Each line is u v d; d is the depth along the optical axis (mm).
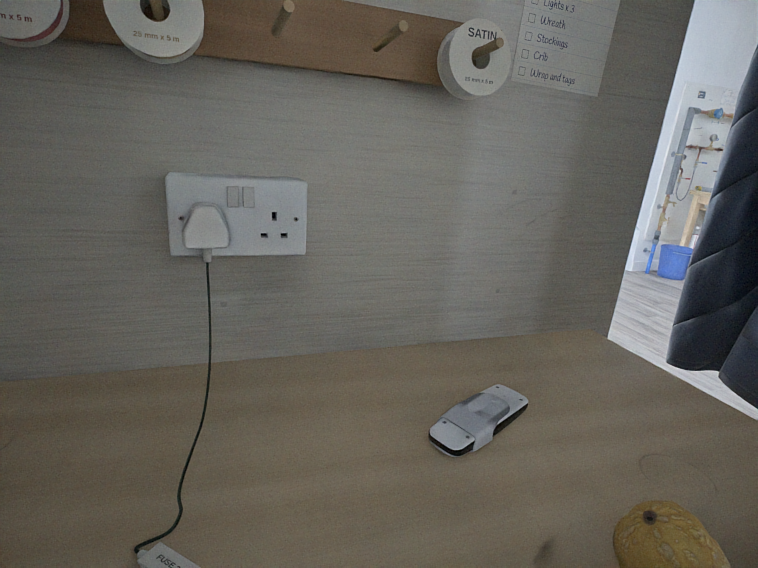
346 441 464
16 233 479
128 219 511
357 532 361
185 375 557
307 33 494
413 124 586
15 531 337
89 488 381
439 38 544
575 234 736
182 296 558
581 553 359
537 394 582
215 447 440
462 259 678
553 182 689
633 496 424
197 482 397
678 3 661
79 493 375
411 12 541
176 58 445
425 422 506
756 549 377
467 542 361
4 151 454
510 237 695
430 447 466
